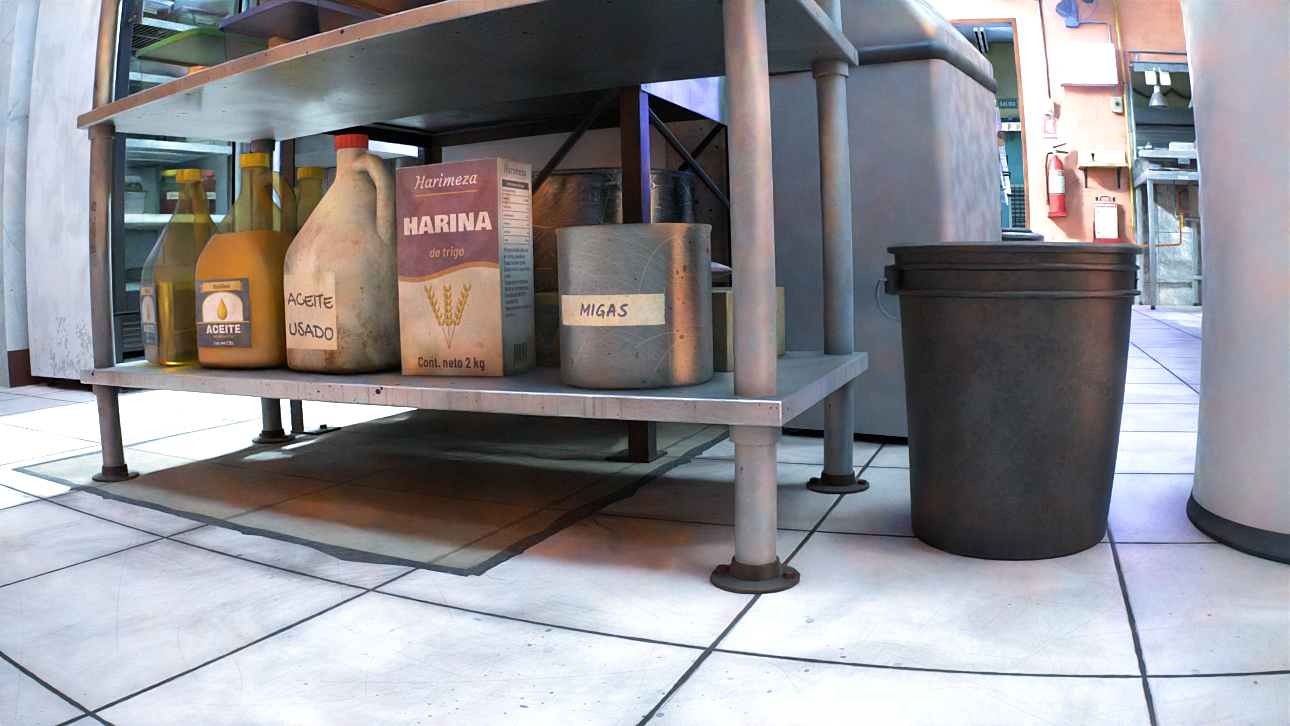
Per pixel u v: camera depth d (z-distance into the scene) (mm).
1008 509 809
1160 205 5624
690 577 835
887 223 1381
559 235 891
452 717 554
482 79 1168
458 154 2045
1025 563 805
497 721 551
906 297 886
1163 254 5650
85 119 1150
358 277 1032
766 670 622
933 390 854
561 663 645
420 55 1007
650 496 1147
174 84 1050
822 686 590
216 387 1050
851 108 1397
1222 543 777
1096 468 804
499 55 1037
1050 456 791
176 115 1187
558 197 1448
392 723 541
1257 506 754
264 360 1115
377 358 1057
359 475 1281
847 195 1113
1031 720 503
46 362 2384
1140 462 1169
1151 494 997
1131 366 2290
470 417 1802
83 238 2234
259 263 1104
